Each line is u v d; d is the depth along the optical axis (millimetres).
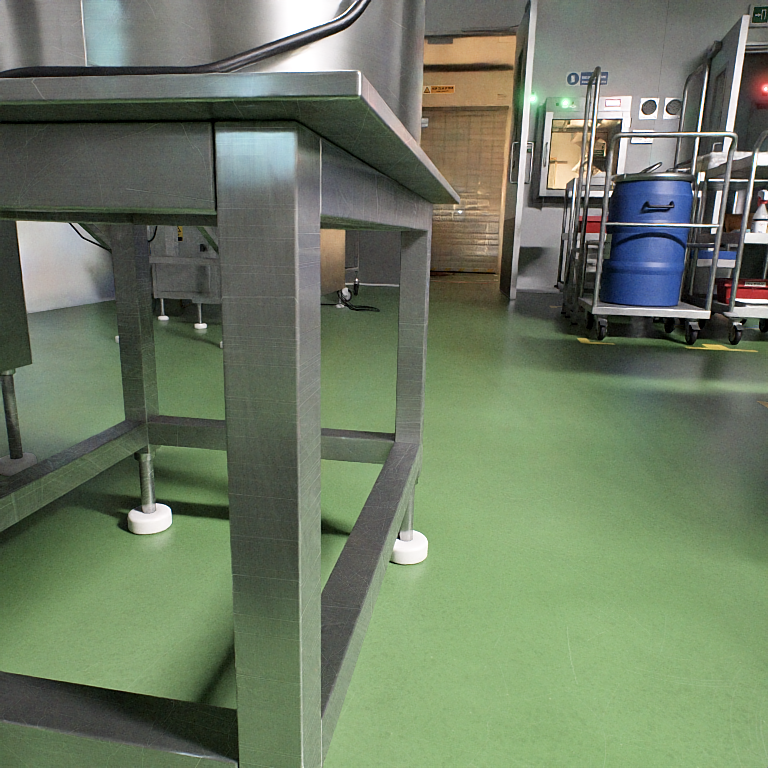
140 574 865
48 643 716
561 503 1131
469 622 774
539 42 5286
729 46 4569
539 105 5396
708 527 1049
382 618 778
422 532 1007
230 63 430
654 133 2707
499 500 1138
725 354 2711
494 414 1697
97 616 769
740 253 2851
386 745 583
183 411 1658
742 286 3191
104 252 4257
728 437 1542
